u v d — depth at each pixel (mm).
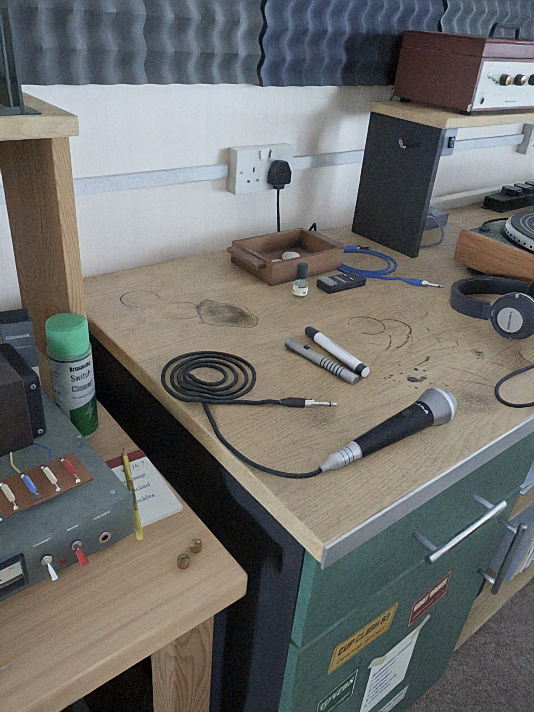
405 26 1257
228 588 591
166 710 726
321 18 1116
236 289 1057
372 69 1268
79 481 591
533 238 1111
